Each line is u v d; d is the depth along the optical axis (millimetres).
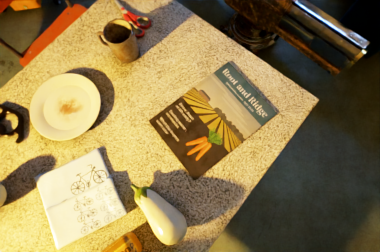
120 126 605
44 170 580
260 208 1249
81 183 565
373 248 1193
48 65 652
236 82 626
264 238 1212
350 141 1332
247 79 633
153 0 702
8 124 611
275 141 589
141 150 589
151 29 676
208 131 593
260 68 640
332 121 1363
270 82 629
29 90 634
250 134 590
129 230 542
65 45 668
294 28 1149
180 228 476
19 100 628
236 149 586
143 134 599
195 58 651
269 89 624
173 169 576
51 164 583
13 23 1565
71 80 626
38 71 648
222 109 607
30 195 565
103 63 651
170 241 468
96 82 637
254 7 1249
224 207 552
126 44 568
